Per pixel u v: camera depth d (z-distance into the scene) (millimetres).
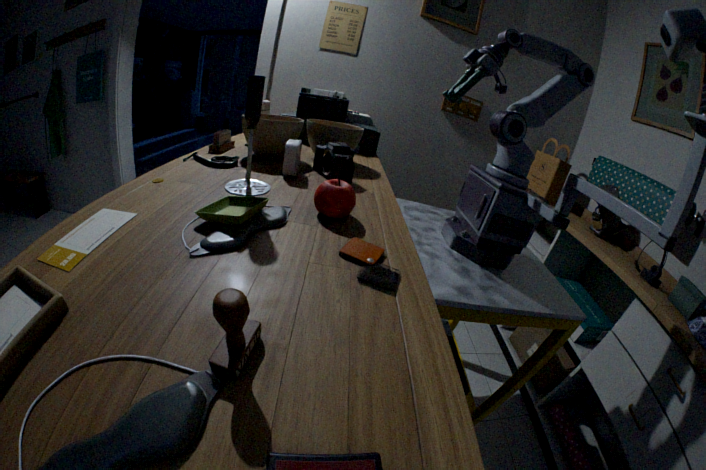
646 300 551
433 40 1148
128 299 208
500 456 849
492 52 438
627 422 473
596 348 748
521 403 1111
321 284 300
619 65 871
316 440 152
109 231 285
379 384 202
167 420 124
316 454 136
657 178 755
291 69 1254
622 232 1003
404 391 199
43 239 225
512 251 627
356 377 205
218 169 573
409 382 208
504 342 1445
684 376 317
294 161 575
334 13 1082
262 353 206
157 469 101
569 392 946
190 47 4913
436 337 260
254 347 209
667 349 422
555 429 860
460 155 1501
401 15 1081
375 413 178
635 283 614
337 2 1046
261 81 391
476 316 509
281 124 625
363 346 235
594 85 1135
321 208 435
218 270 281
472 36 1112
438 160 1524
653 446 316
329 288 297
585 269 1240
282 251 340
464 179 1581
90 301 187
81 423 98
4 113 980
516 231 588
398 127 1428
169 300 225
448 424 175
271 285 281
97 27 889
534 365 625
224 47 5065
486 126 1394
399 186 1620
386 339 247
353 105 1367
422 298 313
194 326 209
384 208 545
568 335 551
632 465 354
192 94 5362
